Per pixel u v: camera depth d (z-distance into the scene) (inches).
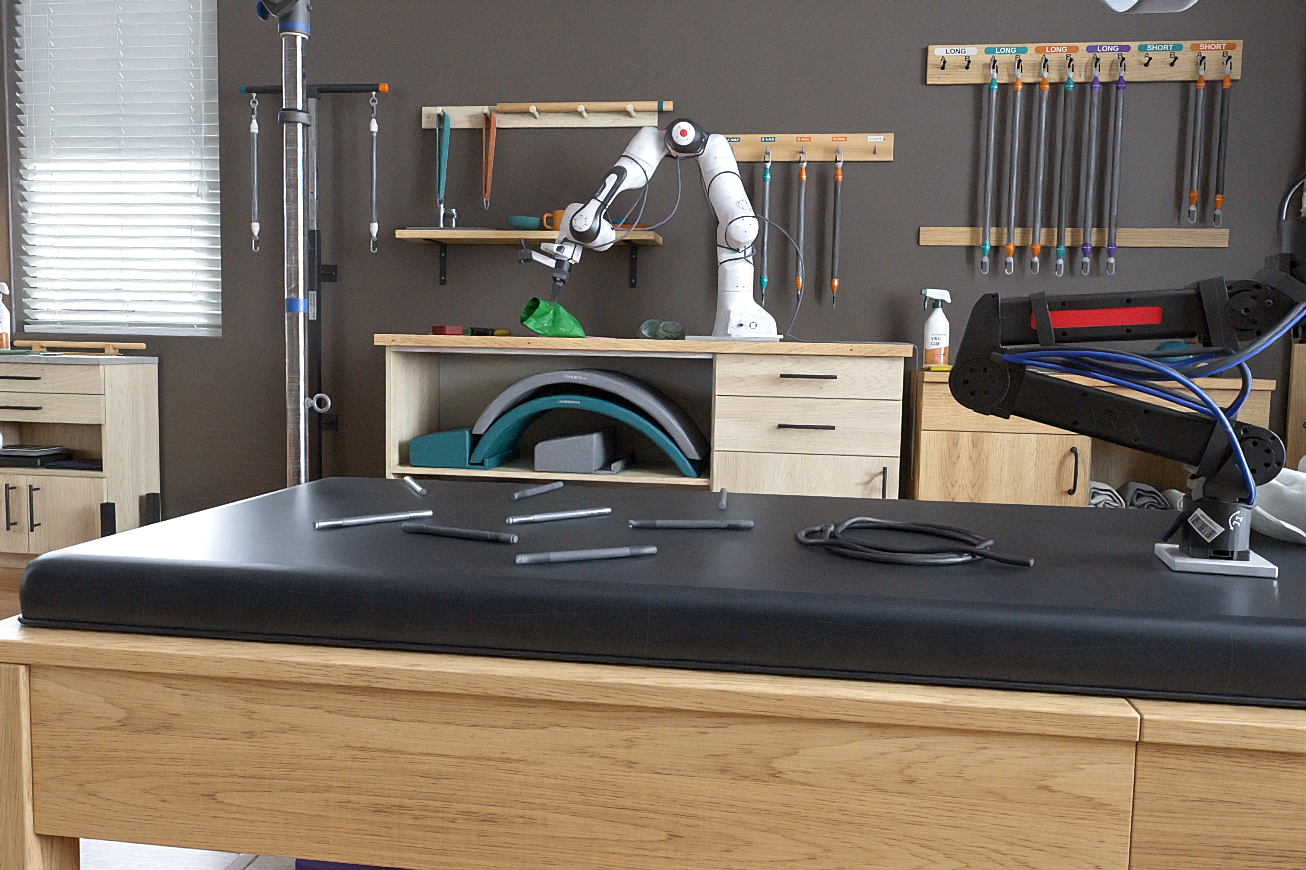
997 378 41.23
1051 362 40.41
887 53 136.56
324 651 36.04
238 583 36.98
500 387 146.70
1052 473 123.69
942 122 136.29
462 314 147.58
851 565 39.82
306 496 54.32
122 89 155.48
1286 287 38.31
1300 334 39.29
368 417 150.83
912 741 32.67
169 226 155.22
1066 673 33.06
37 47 156.99
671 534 45.58
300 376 63.23
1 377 142.06
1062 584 37.30
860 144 137.26
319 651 36.03
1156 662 32.61
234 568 37.42
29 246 158.56
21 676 36.69
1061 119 134.20
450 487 58.82
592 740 34.16
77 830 37.16
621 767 34.09
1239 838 31.51
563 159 143.74
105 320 161.97
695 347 122.76
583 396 128.69
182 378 154.44
